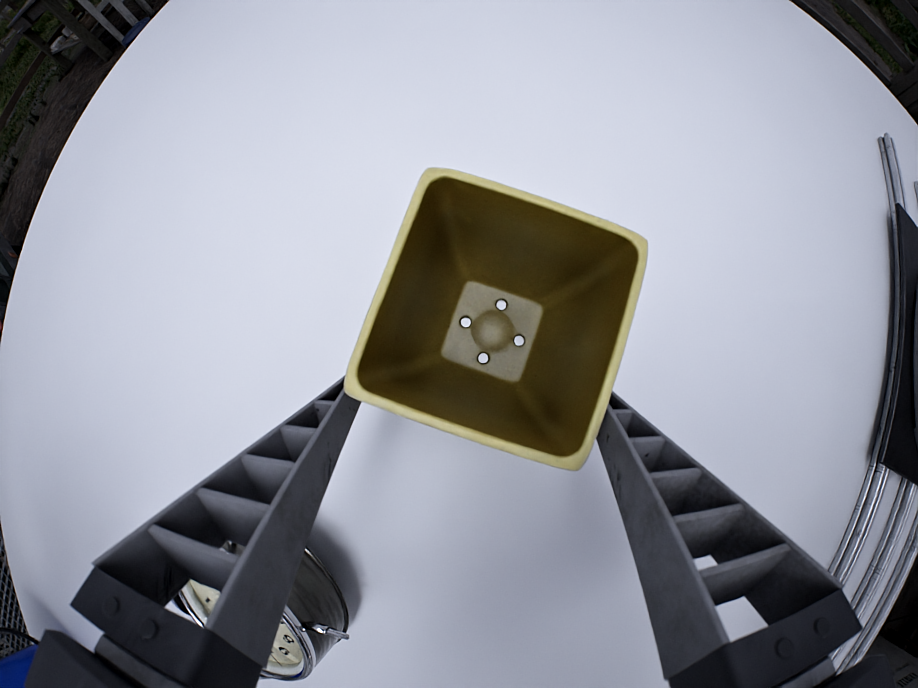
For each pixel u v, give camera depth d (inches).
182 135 8.83
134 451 7.89
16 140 47.40
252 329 8.15
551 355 7.04
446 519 7.68
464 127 8.53
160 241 8.47
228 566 2.11
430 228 5.55
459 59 8.78
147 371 8.11
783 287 8.03
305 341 8.10
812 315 7.93
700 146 8.44
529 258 6.58
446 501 7.72
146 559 2.01
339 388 4.91
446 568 7.56
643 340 7.97
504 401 6.90
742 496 7.53
